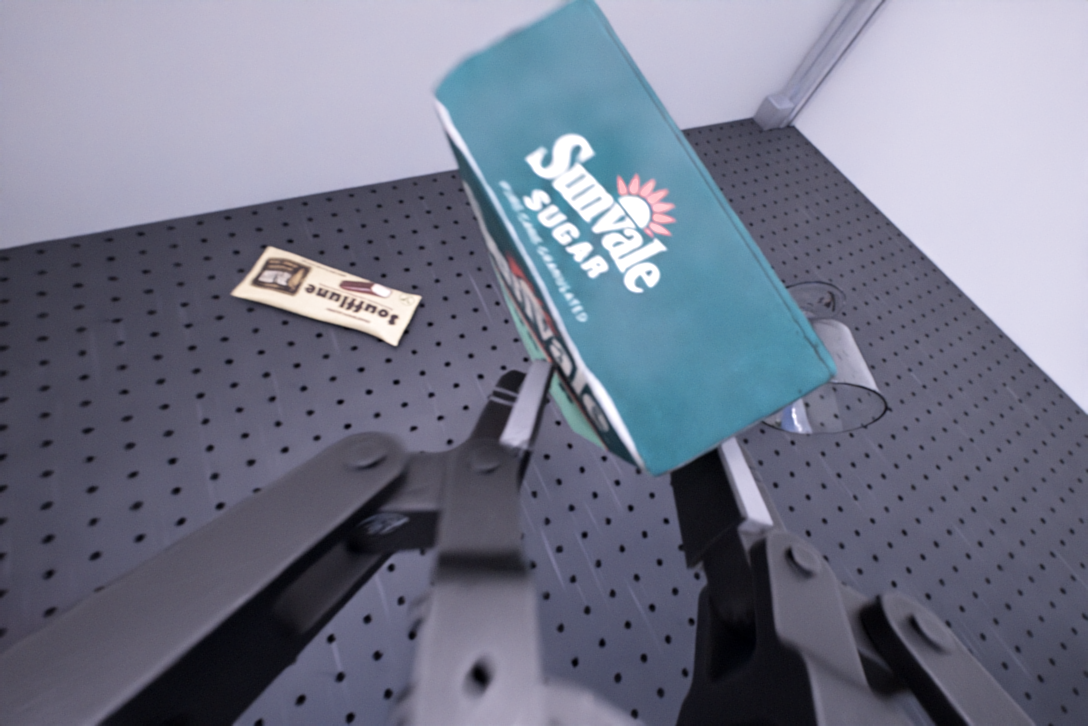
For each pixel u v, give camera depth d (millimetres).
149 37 247
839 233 517
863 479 359
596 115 63
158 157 305
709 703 54
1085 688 312
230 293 329
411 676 241
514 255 69
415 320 349
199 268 334
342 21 283
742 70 509
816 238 504
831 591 55
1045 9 378
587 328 60
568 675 255
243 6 253
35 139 264
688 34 424
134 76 259
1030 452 410
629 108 63
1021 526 368
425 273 373
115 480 258
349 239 374
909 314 471
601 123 62
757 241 480
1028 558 354
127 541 245
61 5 221
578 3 66
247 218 364
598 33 65
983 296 493
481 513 51
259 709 223
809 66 543
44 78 242
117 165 297
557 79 64
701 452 56
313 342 323
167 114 284
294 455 283
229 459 275
